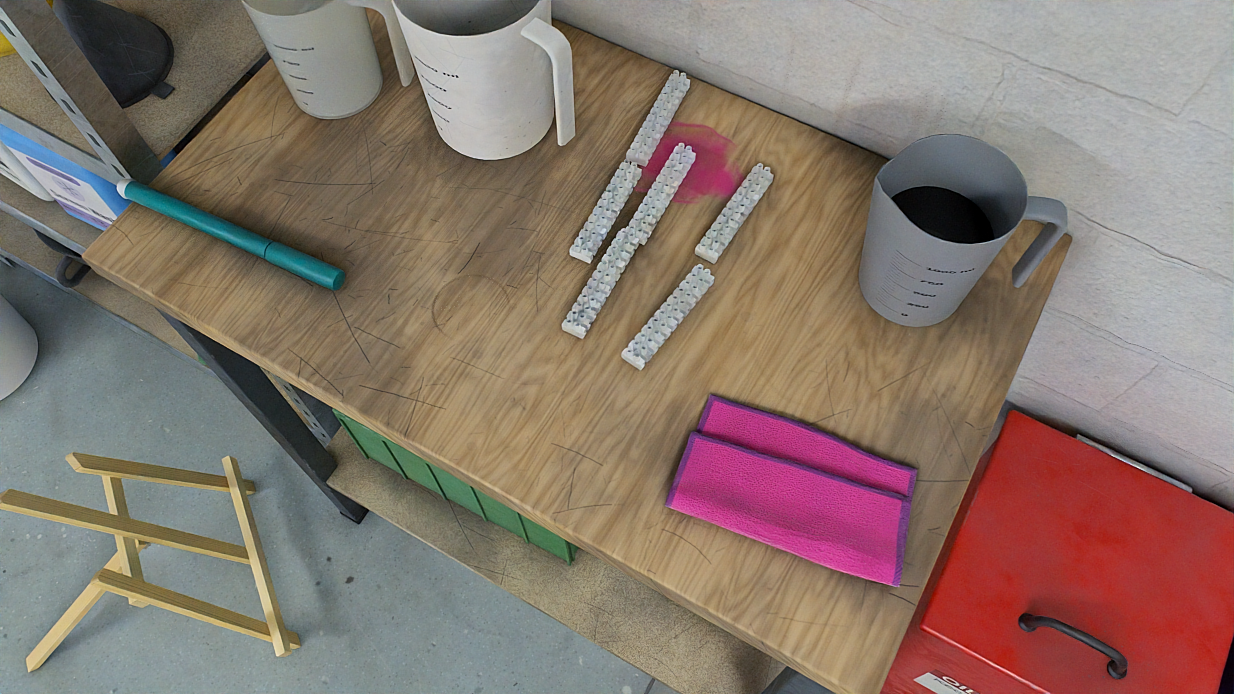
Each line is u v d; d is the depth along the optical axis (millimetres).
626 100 1017
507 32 827
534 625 1632
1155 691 1029
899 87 899
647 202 934
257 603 1655
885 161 976
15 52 1085
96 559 1694
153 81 1057
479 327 896
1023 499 1127
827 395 860
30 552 1701
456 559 1464
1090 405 1144
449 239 941
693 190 962
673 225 944
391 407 860
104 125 933
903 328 889
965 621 1065
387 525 1715
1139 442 1153
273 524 1718
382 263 929
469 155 982
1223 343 950
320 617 1643
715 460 819
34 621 1646
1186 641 1052
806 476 814
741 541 801
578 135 997
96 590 1469
